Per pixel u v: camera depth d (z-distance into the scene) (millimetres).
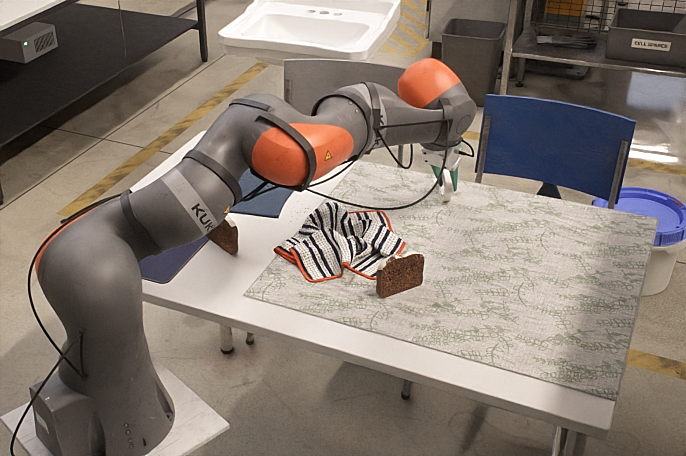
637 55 3873
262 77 4698
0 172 3843
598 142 2402
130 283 1508
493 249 1920
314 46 2856
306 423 2494
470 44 4140
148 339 2832
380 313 1736
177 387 1833
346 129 1619
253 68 4811
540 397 1528
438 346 1646
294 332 1695
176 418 1756
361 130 1654
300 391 2606
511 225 2002
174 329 2873
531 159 2524
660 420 2480
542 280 1818
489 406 2536
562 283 1807
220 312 1755
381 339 1671
